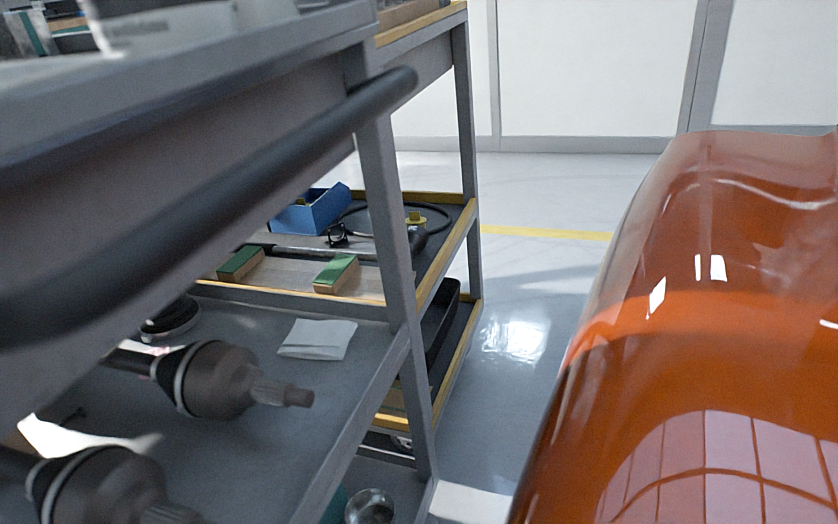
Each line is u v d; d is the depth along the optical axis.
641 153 2.471
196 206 0.216
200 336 0.755
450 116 2.706
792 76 2.100
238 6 0.421
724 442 0.453
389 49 0.642
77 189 0.266
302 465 0.536
